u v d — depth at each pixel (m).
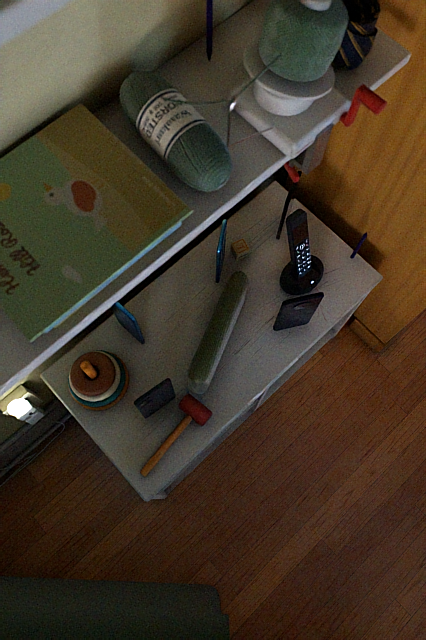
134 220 0.601
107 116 0.697
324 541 1.417
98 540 1.413
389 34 0.808
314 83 0.632
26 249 0.588
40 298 0.569
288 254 1.196
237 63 0.728
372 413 1.529
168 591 1.123
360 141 1.020
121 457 1.048
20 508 1.438
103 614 0.857
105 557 1.400
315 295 0.979
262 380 1.101
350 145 1.051
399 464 1.483
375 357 1.584
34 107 0.621
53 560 1.396
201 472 1.472
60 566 1.392
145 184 0.616
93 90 0.670
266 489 1.459
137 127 0.649
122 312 0.985
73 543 1.410
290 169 0.785
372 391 1.550
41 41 0.562
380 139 0.975
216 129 0.692
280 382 1.488
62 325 0.602
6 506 1.439
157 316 1.146
